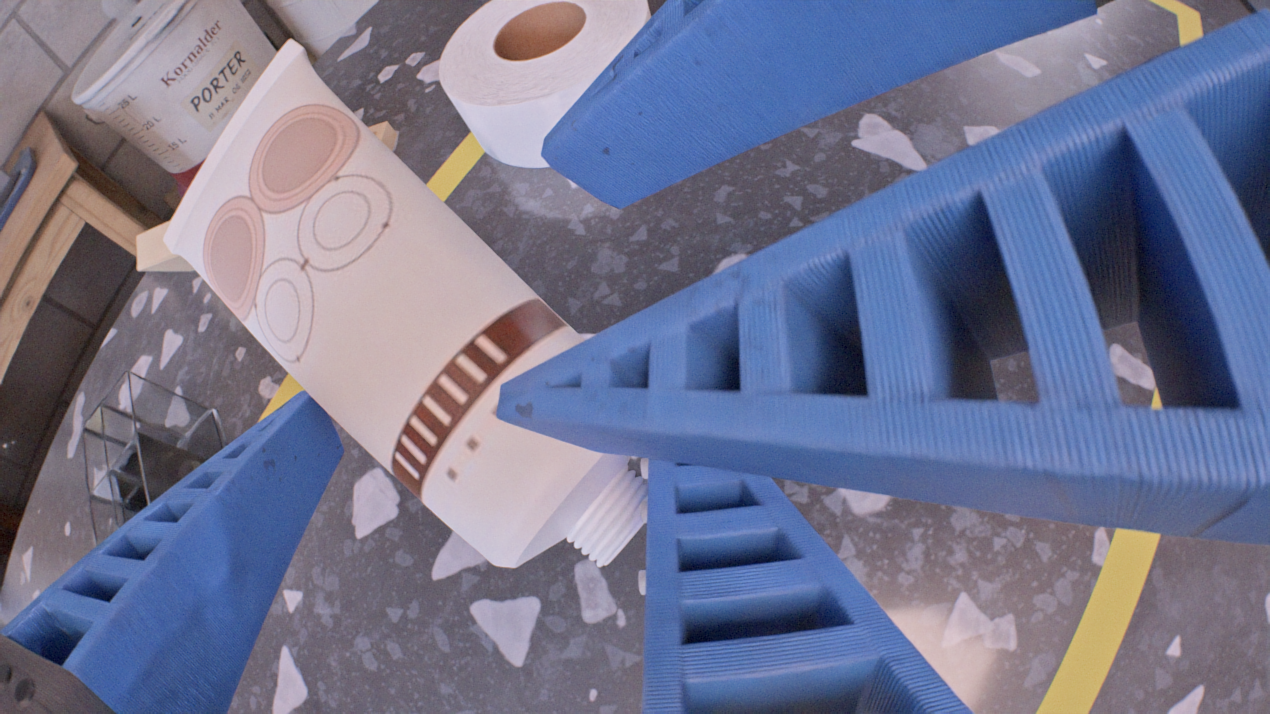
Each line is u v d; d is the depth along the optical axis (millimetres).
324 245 83
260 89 102
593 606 256
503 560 77
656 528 57
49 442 1013
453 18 489
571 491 73
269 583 77
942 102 327
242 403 356
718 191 334
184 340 402
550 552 271
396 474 82
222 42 728
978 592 219
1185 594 187
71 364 1031
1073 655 194
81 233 959
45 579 346
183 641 56
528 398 54
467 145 401
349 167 88
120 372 414
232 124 103
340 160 88
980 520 231
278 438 86
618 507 80
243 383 363
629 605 253
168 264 382
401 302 79
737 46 57
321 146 89
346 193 86
